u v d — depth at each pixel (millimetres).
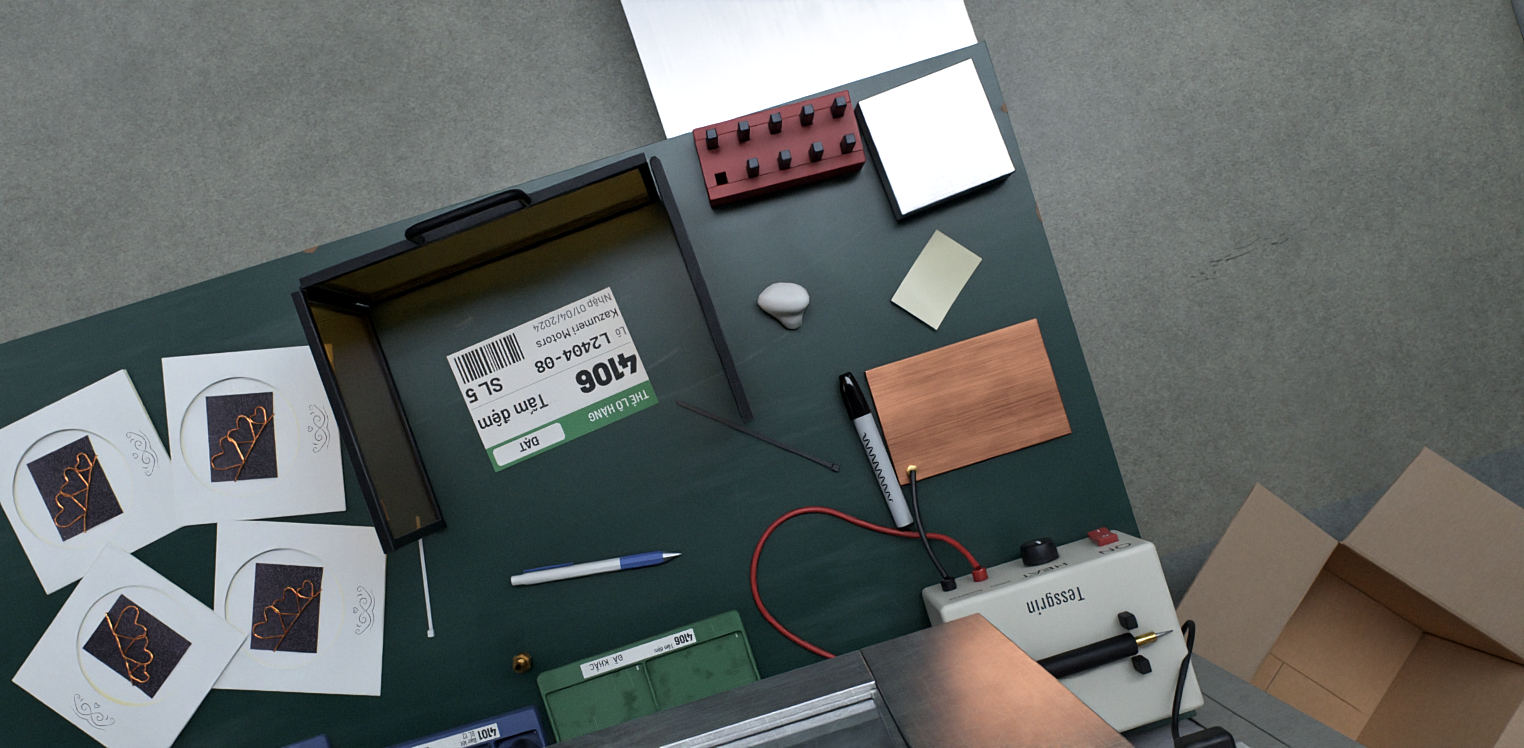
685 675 944
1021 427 946
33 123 1759
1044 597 854
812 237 954
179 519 946
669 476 950
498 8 1762
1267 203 1757
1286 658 1736
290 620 947
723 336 802
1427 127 1759
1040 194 1757
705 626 941
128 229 1756
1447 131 1759
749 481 950
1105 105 1760
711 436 951
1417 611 1618
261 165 1758
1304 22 1762
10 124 1759
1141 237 1756
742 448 951
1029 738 486
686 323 953
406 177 1758
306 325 803
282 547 945
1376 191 1757
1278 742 867
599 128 1759
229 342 952
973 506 950
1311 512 1748
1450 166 1758
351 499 950
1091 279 1755
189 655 947
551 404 951
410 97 1760
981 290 953
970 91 926
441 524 936
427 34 1762
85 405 947
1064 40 1761
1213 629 1461
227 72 1761
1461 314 1754
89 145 1759
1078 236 1756
